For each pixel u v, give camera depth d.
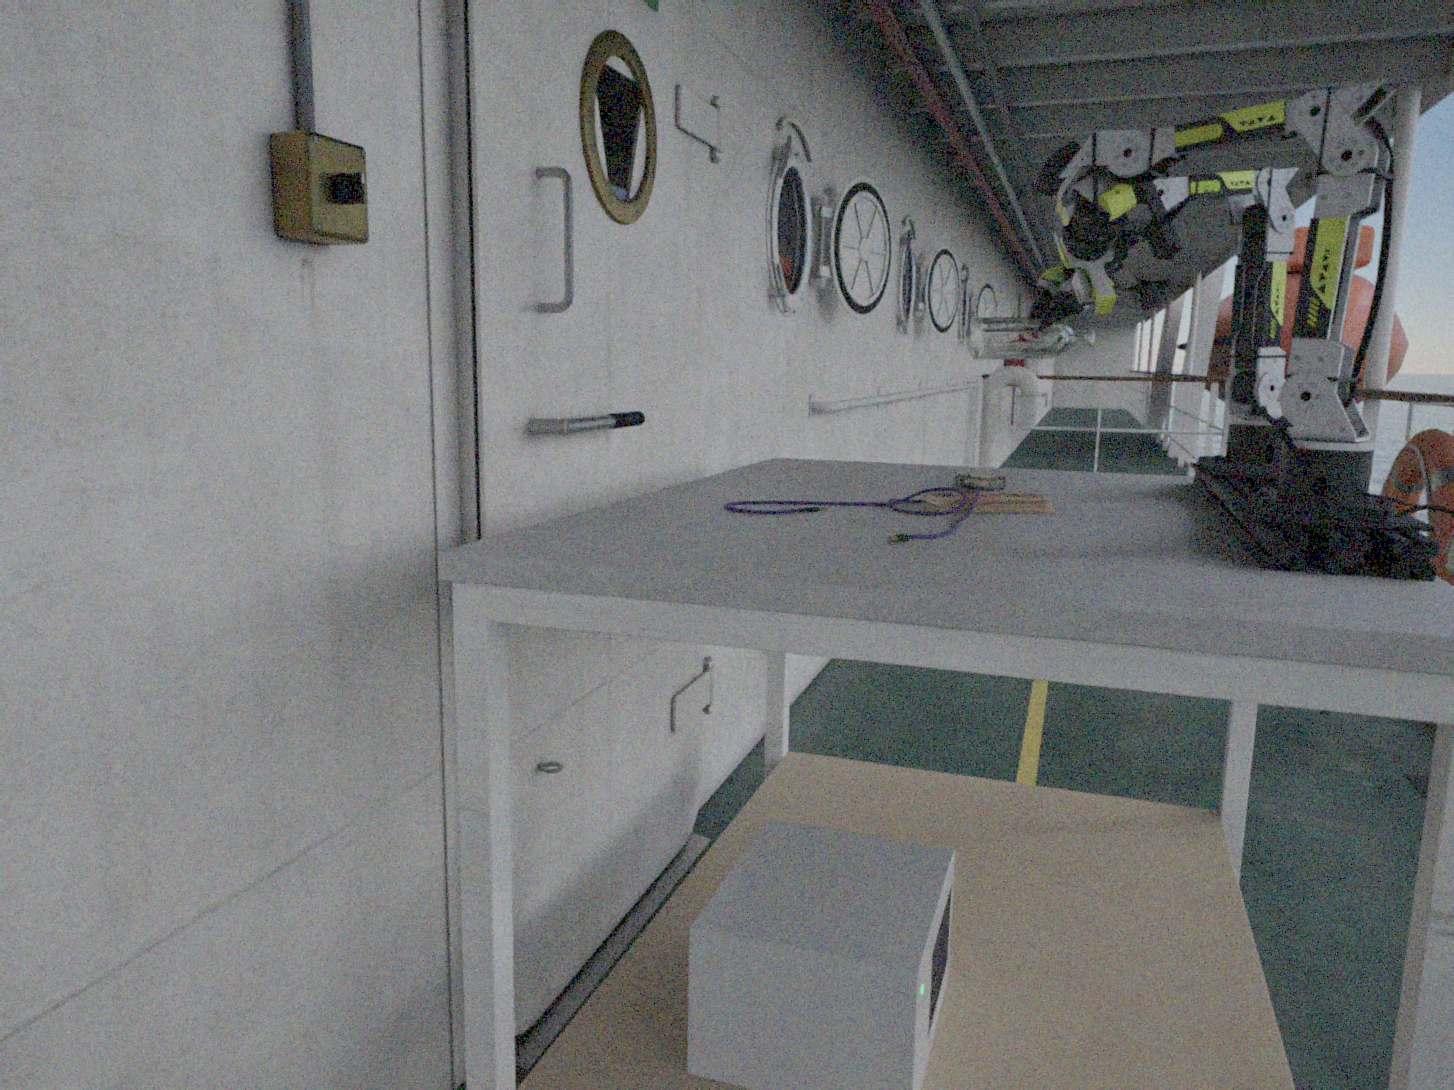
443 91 1.439
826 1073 1.280
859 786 2.267
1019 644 0.982
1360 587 1.048
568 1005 1.870
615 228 1.882
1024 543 1.277
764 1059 1.305
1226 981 1.569
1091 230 1.399
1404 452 3.291
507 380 1.567
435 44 1.415
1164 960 1.621
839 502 1.590
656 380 2.110
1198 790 2.873
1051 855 1.962
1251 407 1.780
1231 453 1.755
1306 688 0.908
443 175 1.453
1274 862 2.462
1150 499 1.722
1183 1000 1.520
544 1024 1.812
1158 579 1.072
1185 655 0.936
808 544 1.247
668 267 2.128
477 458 1.531
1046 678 0.979
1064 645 0.969
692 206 2.231
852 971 1.247
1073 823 2.100
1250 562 1.174
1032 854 1.964
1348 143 1.166
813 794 2.221
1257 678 0.919
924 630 1.010
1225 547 1.270
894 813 2.134
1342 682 0.898
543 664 1.737
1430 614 0.936
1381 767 3.062
